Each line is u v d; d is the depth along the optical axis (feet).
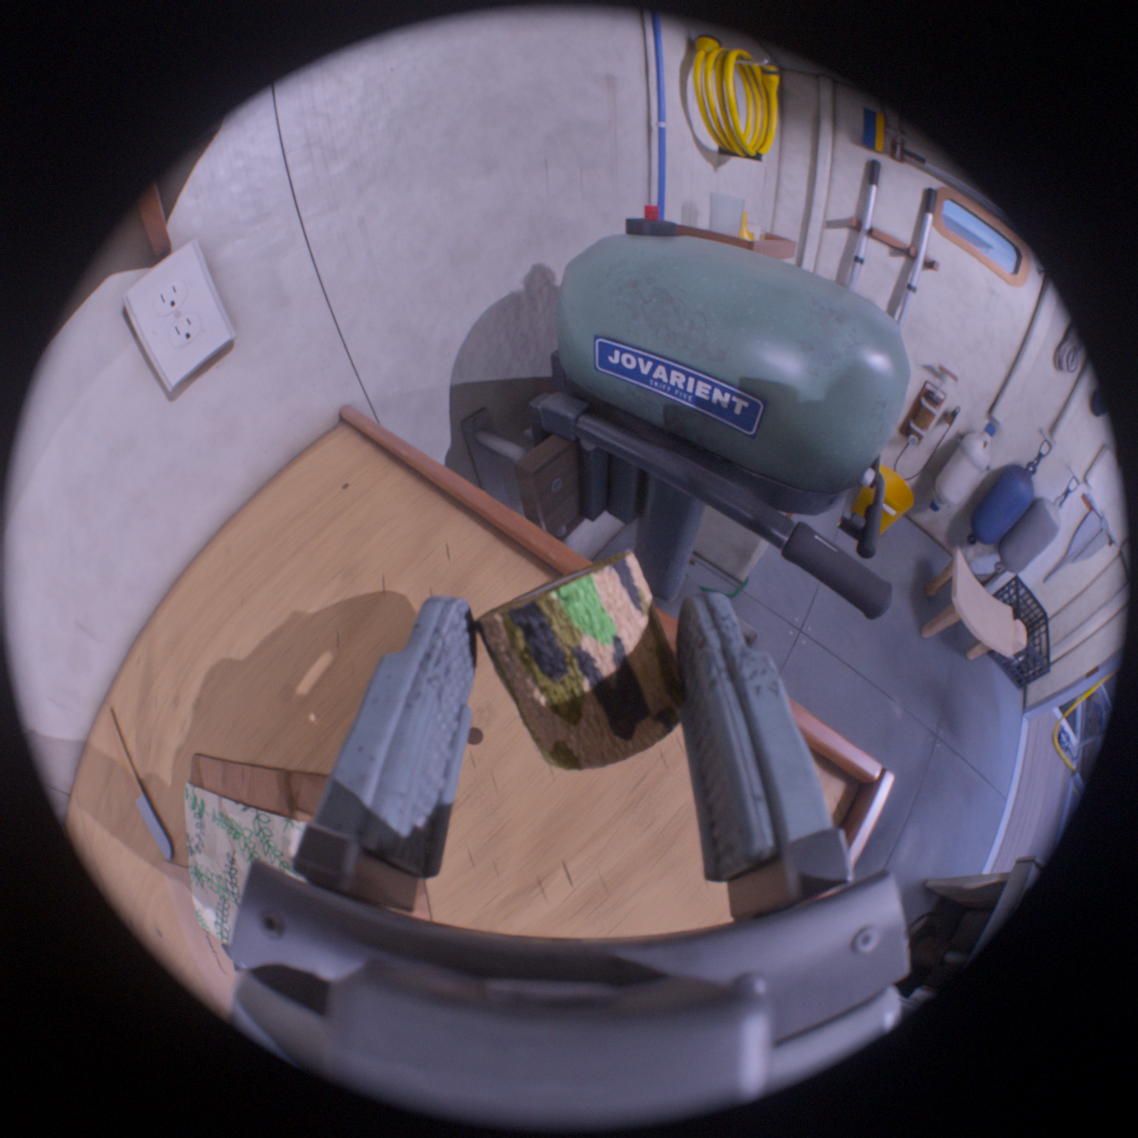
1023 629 2.165
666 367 0.930
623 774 0.588
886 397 0.643
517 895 0.474
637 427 1.209
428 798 0.221
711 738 0.242
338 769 0.179
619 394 1.147
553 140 0.917
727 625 0.276
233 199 0.346
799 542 0.900
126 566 0.664
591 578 0.300
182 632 0.769
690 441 1.094
